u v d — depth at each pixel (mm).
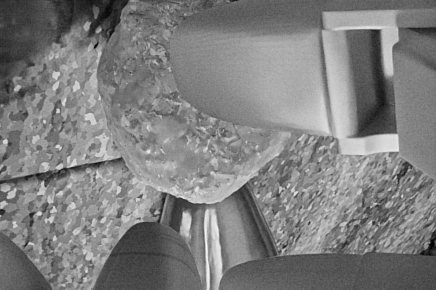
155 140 257
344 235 493
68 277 393
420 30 125
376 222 501
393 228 518
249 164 263
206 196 266
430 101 117
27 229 353
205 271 353
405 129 126
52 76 298
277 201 430
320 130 140
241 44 138
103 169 349
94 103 318
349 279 161
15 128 308
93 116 323
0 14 268
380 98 146
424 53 118
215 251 350
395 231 523
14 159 319
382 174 462
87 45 295
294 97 137
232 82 141
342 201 462
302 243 476
